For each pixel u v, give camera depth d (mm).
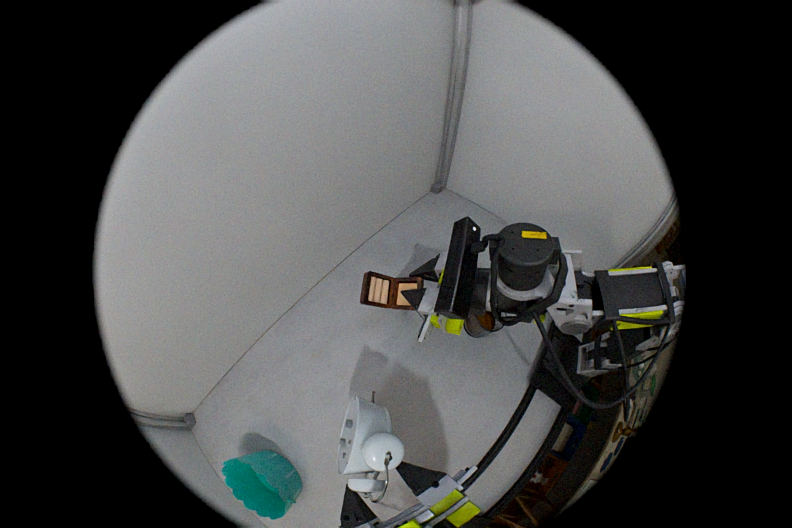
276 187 263
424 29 173
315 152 278
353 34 133
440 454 276
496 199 622
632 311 77
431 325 247
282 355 409
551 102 232
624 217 237
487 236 163
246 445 252
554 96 210
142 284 108
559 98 203
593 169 262
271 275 365
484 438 285
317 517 148
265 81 125
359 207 477
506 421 300
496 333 429
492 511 129
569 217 425
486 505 157
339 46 144
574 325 137
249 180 215
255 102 140
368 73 220
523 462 218
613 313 95
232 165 177
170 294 167
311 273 479
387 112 325
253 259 304
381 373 393
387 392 368
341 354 417
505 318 205
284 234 337
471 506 61
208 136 120
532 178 455
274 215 293
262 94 138
